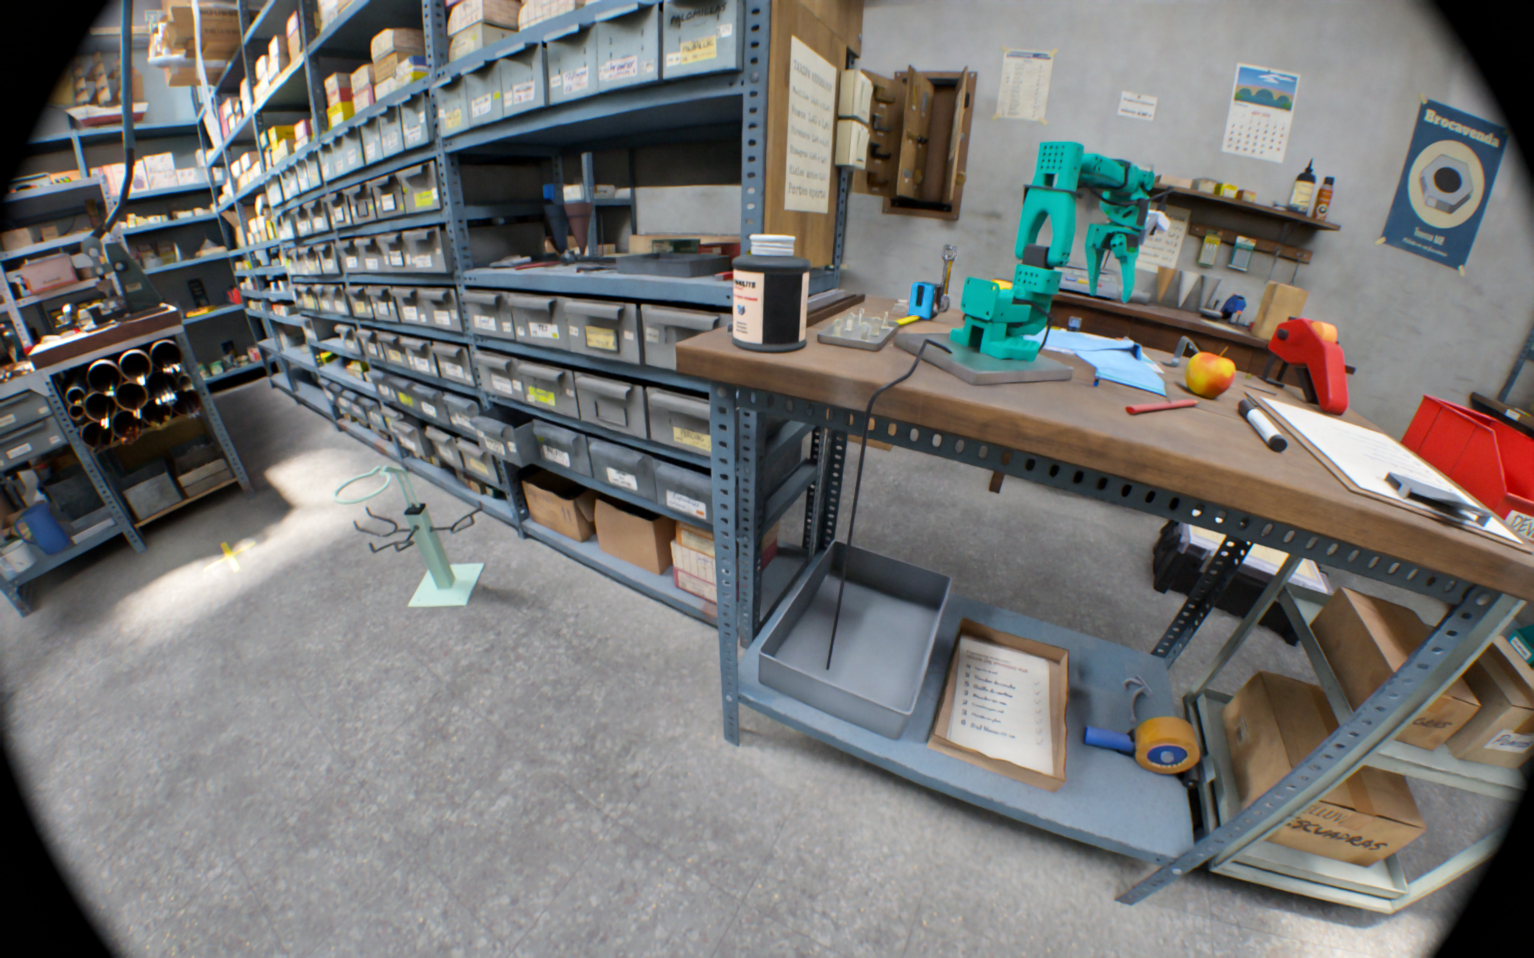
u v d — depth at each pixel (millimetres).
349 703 980
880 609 1107
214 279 2941
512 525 1685
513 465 1495
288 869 628
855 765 977
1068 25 1457
